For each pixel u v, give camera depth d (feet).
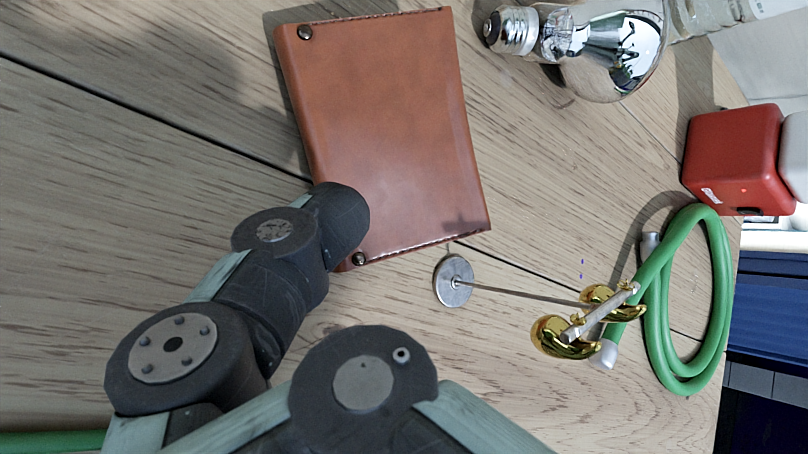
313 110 0.555
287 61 0.548
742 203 1.389
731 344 6.717
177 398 0.244
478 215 0.654
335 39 0.563
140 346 0.269
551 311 0.979
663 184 1.319
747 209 1.405
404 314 0.728
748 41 1.621
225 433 0.191
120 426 0.238
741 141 1.268
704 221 1.526
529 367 0.934
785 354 6.070
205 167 0.537
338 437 0.186
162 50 0.506
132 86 0.488
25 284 0.435
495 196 0.859
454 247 0.794
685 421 1.458
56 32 0.446
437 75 0.609
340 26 0.563
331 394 0.202
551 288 0.977
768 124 1.227
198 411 0.242
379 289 0.696
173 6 0.511
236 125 0.558
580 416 1.060
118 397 0.245
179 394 0.246
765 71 1.747
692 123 1.405
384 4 0.693
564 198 1.002
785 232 4.570
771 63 1.696
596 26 0.784
